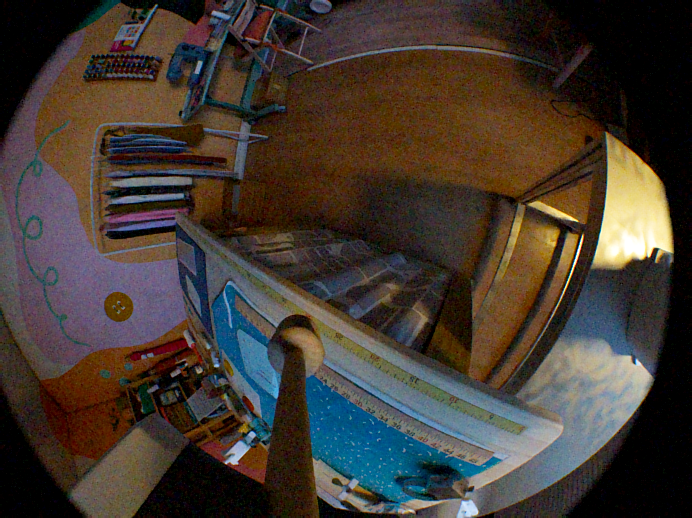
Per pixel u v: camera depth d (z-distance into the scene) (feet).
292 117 4.473
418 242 3.242
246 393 1.699
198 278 1.862
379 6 2.029
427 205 3.017
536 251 1.964
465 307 1.616
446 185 2.739
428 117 2.594
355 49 2.902
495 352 2.538
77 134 1.604
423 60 2.213
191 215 5.458
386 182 3.388
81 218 2.604
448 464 0.491
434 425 0.536
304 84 4.000
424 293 1.805
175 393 4.898
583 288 0.370
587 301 0.353
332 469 1.048
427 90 2.423
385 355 0.638
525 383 0.563
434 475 0.484
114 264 3.808
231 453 1.082
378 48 2.605
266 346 1.151
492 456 0.367
